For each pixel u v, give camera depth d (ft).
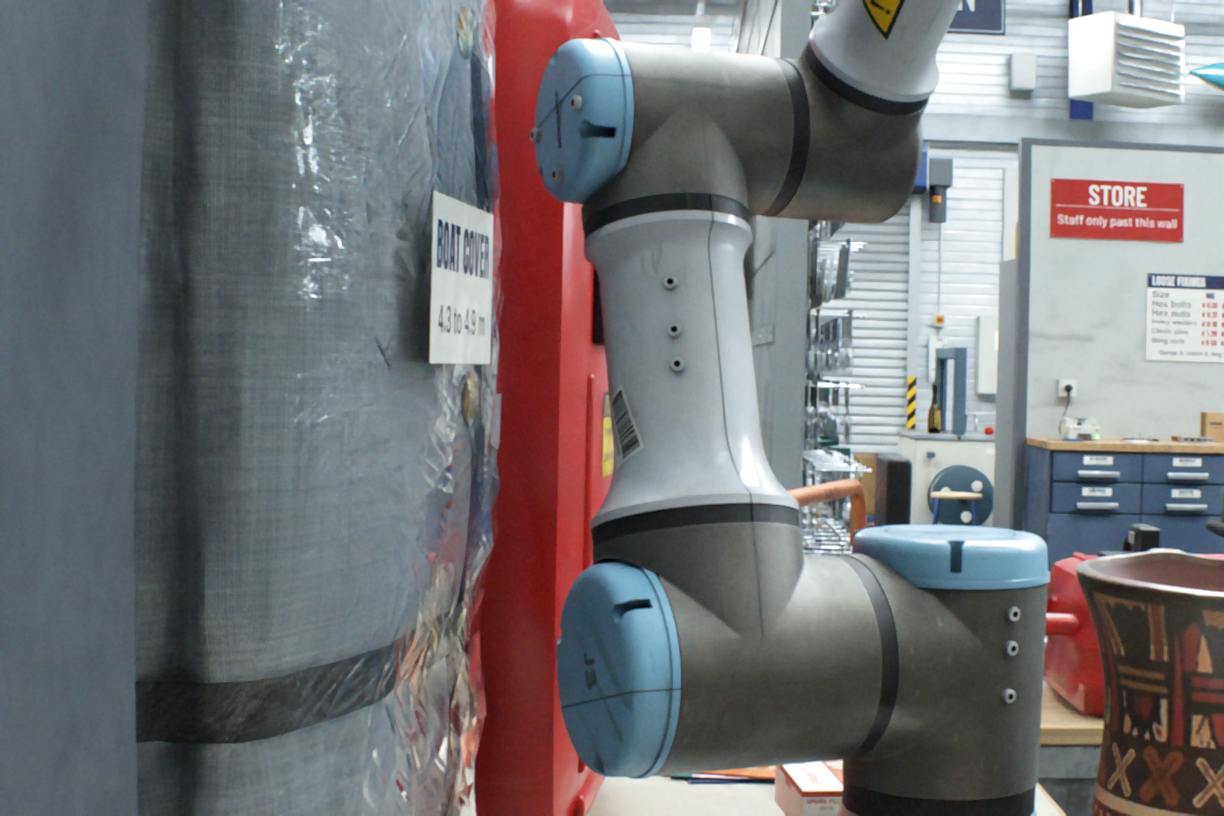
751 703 2.259
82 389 1.296
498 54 2.918
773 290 11.878
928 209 45.300
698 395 2.372
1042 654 2.482
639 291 2.417
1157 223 27.753
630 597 2.245
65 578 1.258
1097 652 6.249
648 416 2.380
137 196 1.443
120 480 1.414
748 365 2.439
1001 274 29.514
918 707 2.369
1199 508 26.036
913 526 2.632
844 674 2.309
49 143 1.189
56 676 1.235
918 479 37.079
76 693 1.287
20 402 1.145
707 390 2.376
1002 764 2.419
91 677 1.329
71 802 1.269
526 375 2.923
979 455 37.015
